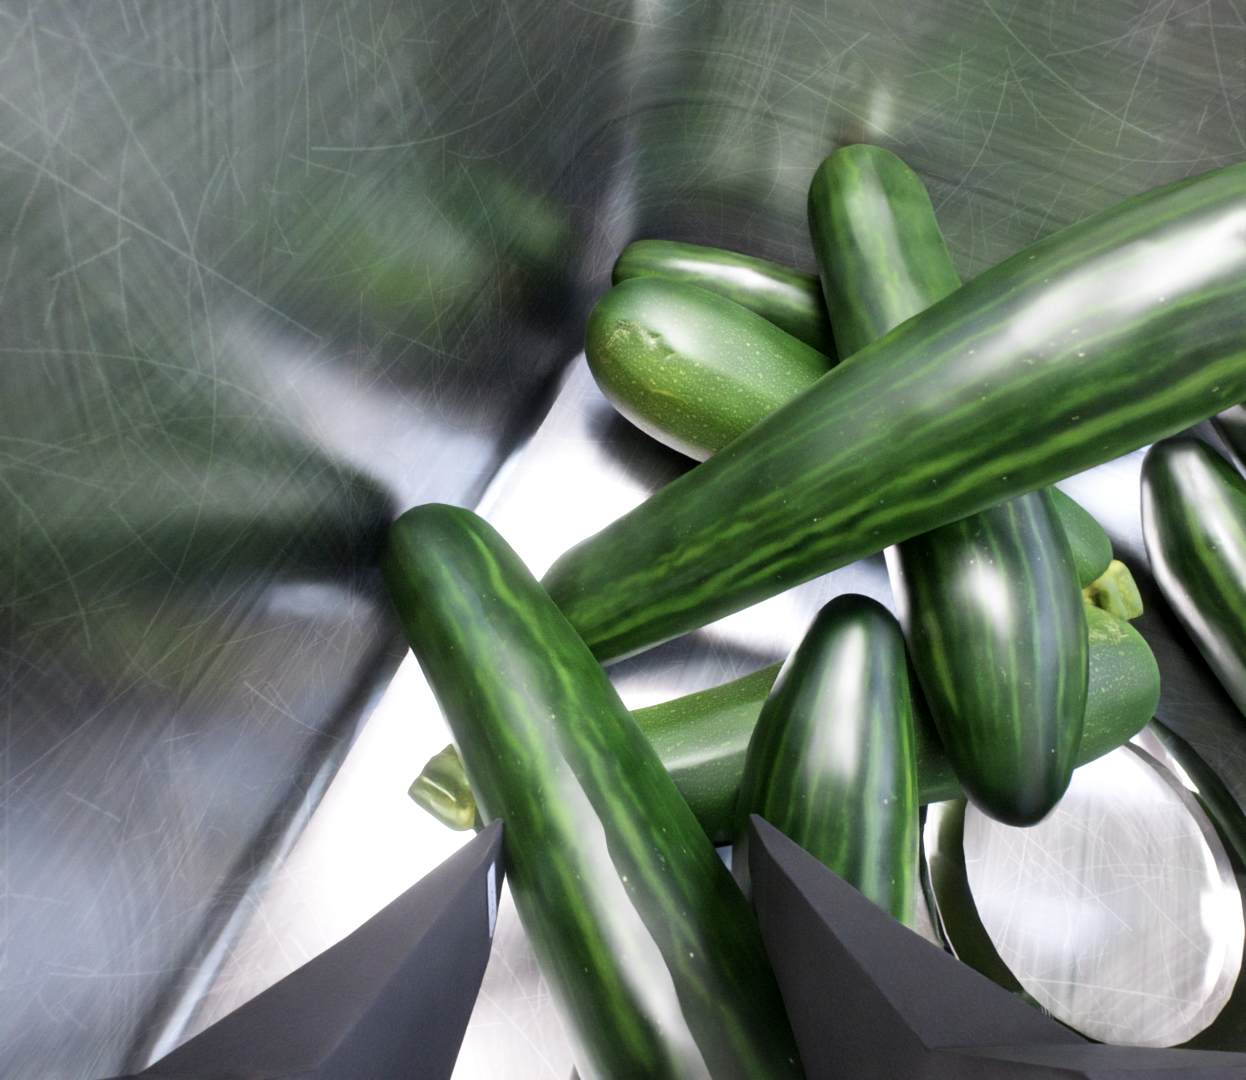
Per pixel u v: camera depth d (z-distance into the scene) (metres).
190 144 0.081
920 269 0.162
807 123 0.200
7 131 0.064
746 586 0.129
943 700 0.128
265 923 0.156
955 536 0.128
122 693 0.102
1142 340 0.083
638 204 0.227
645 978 0.089
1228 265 0.078
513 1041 0.152
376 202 0.116
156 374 0.088
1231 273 0.078
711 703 0.156
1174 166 0.173
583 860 0.099
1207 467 0.197
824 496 0.112
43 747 0.093
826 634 0.129
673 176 0.223
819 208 0.185
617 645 0.154
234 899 0.155
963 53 0.170
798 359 0.186
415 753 0.176
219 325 0.095
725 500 0.127
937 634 0.127
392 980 0.069
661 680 0.191
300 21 0.089
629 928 0.093
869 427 0.105
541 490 0.213
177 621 0.108
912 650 0.136
